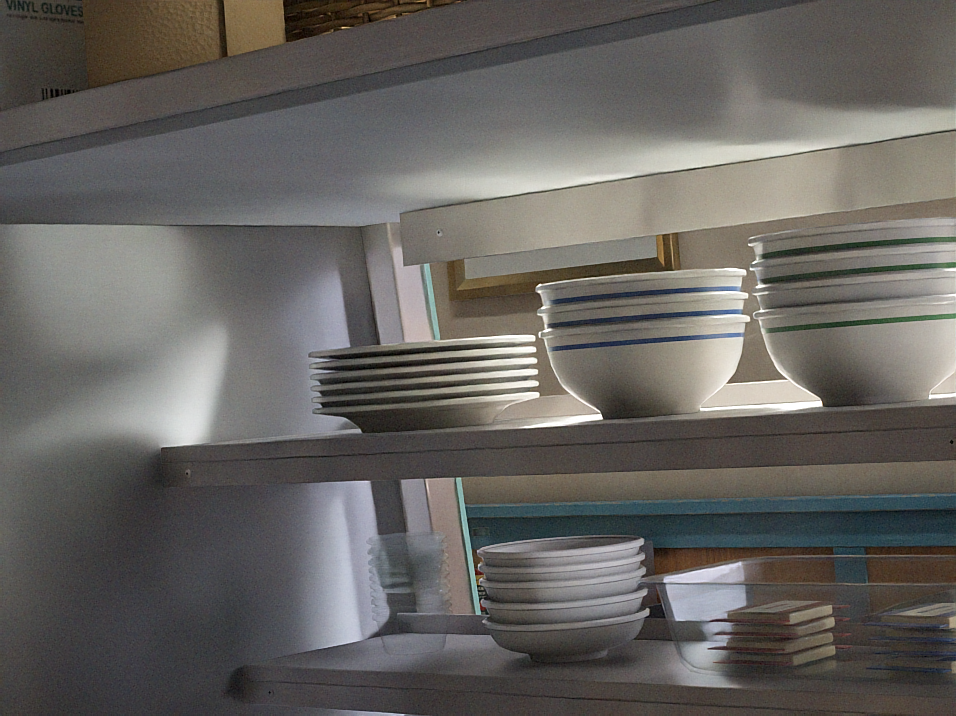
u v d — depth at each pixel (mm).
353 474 1421
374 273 1726
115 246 1534
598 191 1489
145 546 1538
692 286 1334
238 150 1135
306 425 1669
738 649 1354
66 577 1482
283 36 1097
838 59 956
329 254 1700
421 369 1442
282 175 1282
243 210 1501
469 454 1352
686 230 1441
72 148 1088
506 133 1150
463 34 904
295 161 1210
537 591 1451
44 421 1476
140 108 1045
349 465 1424
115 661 1510
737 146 1312
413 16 923
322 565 1672
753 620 1353
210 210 1481
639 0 843
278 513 1640
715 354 1345
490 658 1527
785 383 1456
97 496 1507
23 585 1454
